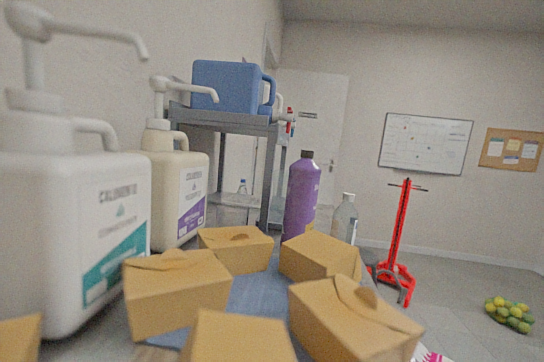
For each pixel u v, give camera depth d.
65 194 0.261
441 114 2.942
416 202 3.140
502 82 2.813
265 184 0.722
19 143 0.259
